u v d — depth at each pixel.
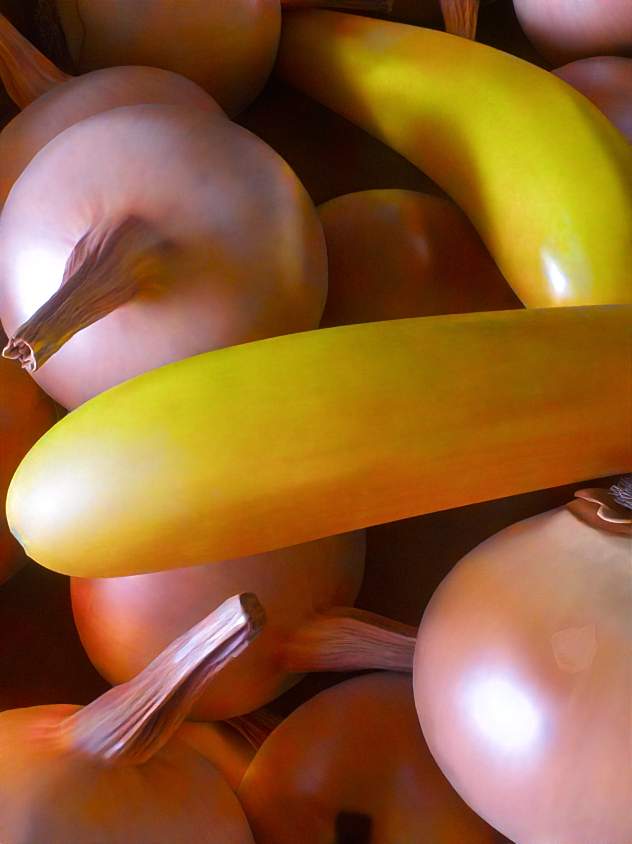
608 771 0.192
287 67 0.375
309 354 0.203
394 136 0.315
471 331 0.209
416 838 0.235
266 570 0.257
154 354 0.244
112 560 0.207
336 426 0.198
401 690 0.256
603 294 0.239
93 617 0.263
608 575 0.204
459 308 0.285
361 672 0.317
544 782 0.196
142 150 0.246
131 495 0.199
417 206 0.293
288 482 0.199
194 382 0.202
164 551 0.205
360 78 0.328
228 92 0.347
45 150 0.258
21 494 0.209
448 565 0.330
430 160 0.296
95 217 0.242
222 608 0.215
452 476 0.206
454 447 0.202
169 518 0.200
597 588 0.202
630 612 0.198
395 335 0.207
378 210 0.292
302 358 0.203
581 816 0.195
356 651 0.266
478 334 0.209
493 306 0.289
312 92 0.364
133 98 0.300
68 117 0.297
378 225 0.288
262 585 0.256
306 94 0.372
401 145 0.313
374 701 0.253
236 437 0.198
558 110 0.262
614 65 0.318
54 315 0.212
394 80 0.310
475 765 0.206
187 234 0.240
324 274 0.262
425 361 0.204
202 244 0.241
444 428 0.201
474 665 0.206
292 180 0.258
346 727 0.248
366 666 0.269
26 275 0.249
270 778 0.249
